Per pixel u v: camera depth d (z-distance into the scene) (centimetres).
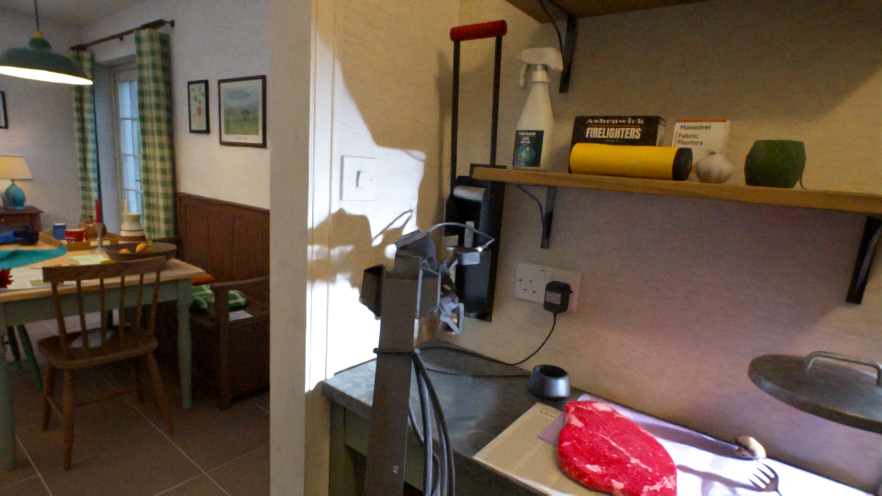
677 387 87.3
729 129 73.4
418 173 106.6
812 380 59.4
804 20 70.2
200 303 255.6
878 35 65.5
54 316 190.5
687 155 65.5
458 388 93.9
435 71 104.8
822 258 72.1
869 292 69.2
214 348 243.3
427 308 56.6
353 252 95.4
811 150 71.4
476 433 78.3
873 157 67.2
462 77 108.8
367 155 93.6
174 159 349.2
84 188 441.3
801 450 76.6
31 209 417.9
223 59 290.9
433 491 47.2
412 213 107.5
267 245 276.2
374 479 47.9
